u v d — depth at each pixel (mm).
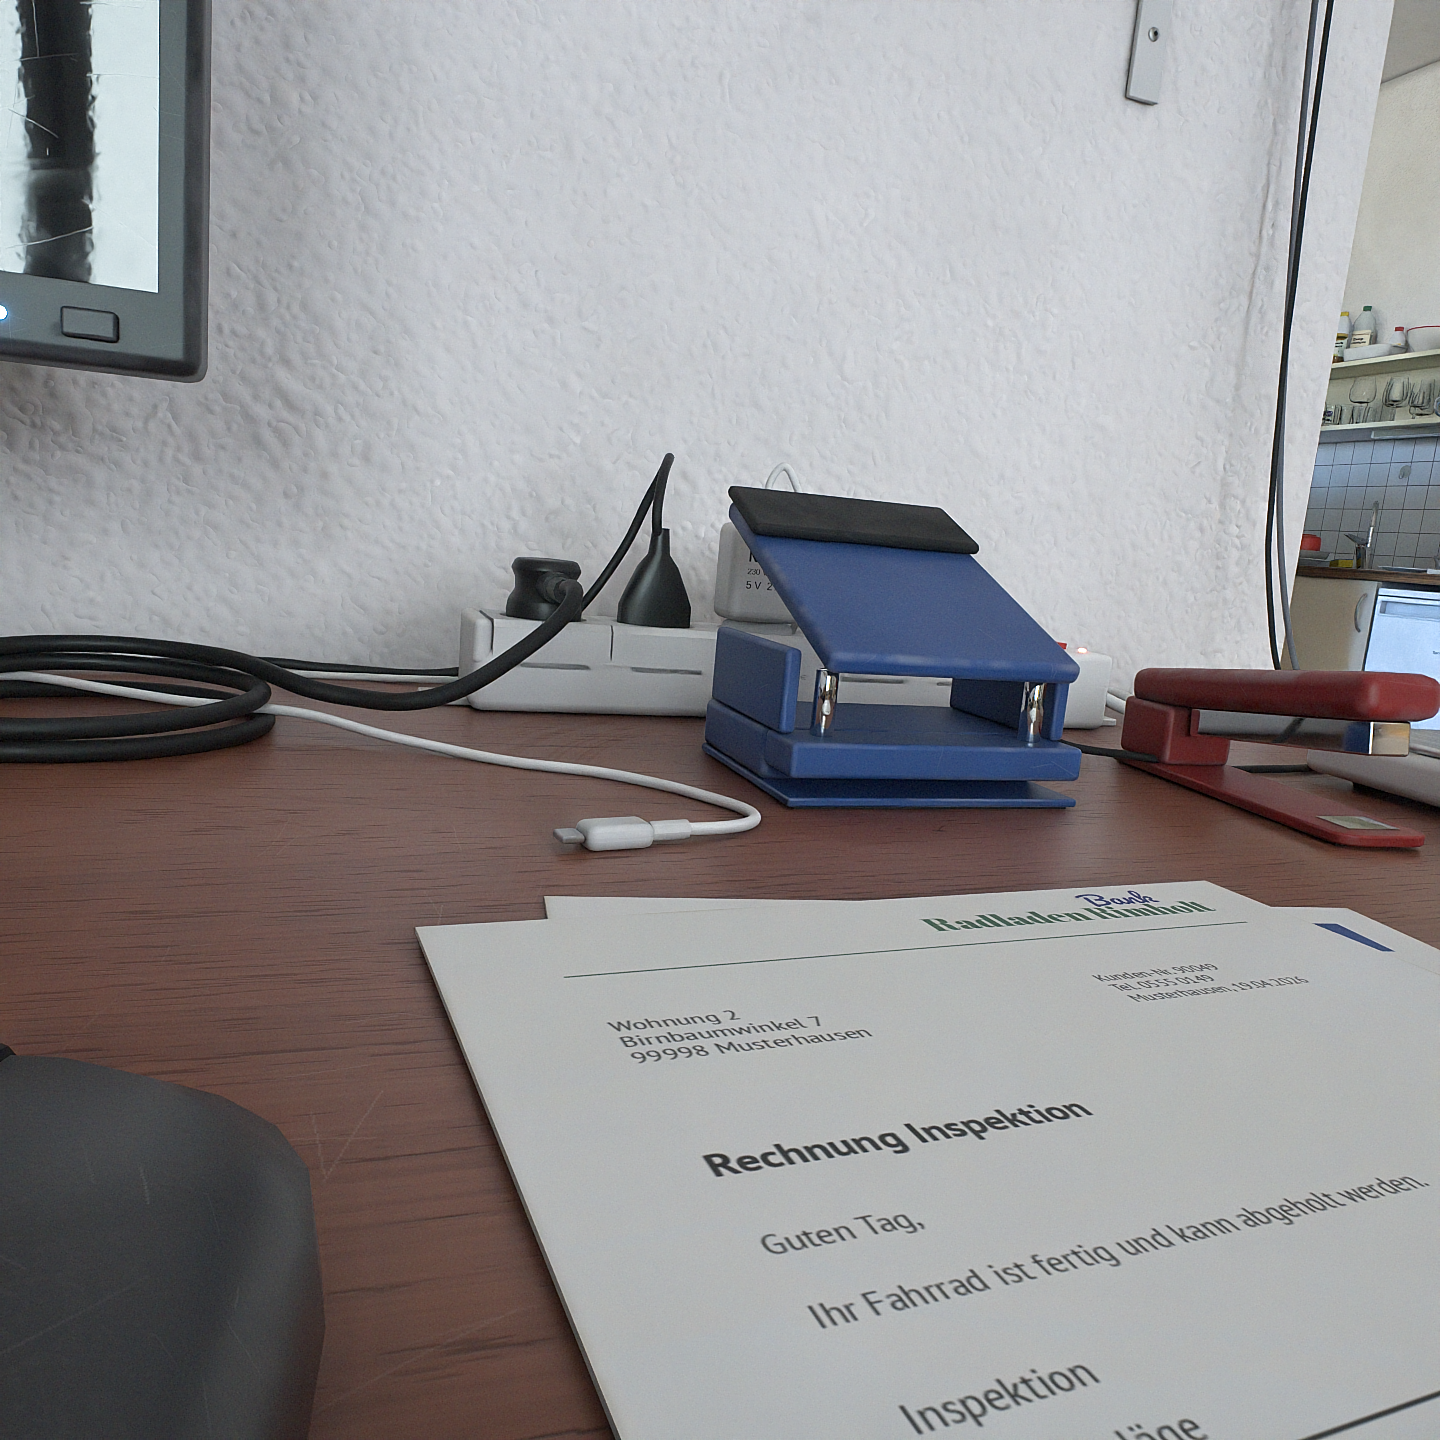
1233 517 744
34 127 294
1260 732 414
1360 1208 146
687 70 575
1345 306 5041
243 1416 70
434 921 226
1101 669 571
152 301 311
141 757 336
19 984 181
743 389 616
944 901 261
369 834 281
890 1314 118
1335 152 717
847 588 380
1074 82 648
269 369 537
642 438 603
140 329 311
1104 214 670
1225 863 329
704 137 584
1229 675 422
